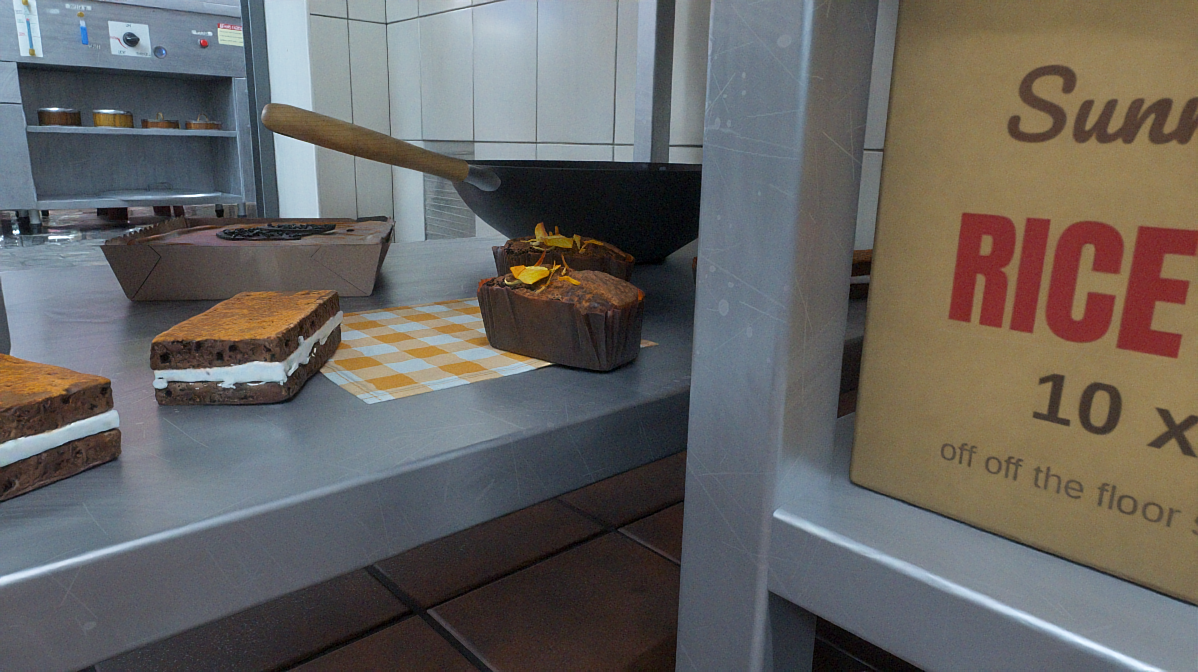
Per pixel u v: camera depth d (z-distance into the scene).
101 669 0.527
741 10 0.229
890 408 0.253
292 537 0.252
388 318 0.499
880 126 0.916
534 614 0.597
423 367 0.393
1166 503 0.200
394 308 0.530
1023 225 0.216
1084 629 0.189
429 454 0.286
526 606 0.607
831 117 0.228
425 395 0.353
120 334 0.449
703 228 0.251
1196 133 0.185
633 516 0.758
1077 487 0.215
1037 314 0.216
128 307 0.519
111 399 0.272
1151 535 0.204
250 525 0.242
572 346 0.390
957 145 0.226
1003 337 0.224
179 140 3.331
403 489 0.277
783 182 0.226
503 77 1.446
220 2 2.992
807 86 0.218
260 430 0.306
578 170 0.630
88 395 0.264
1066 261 0.209
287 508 0.249
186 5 2.917
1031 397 0.221
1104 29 0.196
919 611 0.215
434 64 1.614
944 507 0.244
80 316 0.491
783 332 0.235
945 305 0.235
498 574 0.654
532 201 0.662
